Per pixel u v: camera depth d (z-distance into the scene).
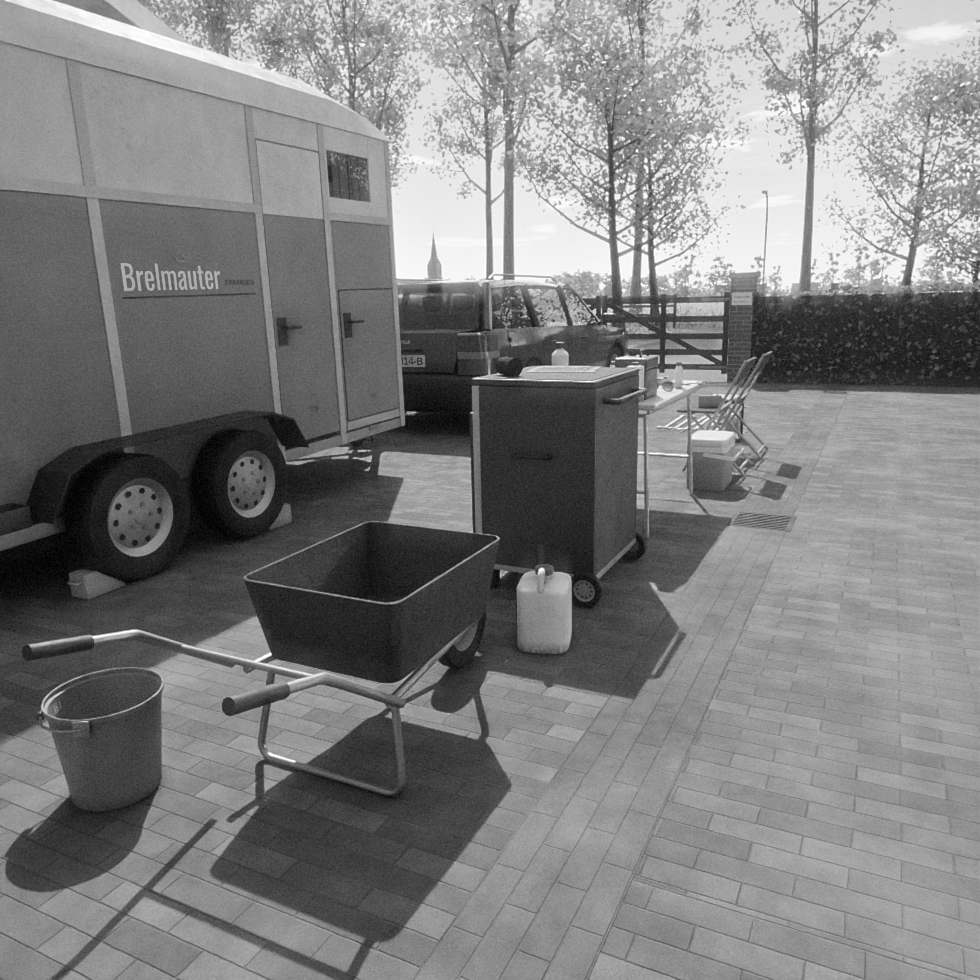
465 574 2.242
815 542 4.075
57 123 3.376
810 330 11.250
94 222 3.562
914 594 3.342
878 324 10.855
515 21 45.130
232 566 3.924
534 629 2.843
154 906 1.698
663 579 3.594
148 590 3.616
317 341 5.025
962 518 4.439
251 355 4.519
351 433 5.435
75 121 3.443
